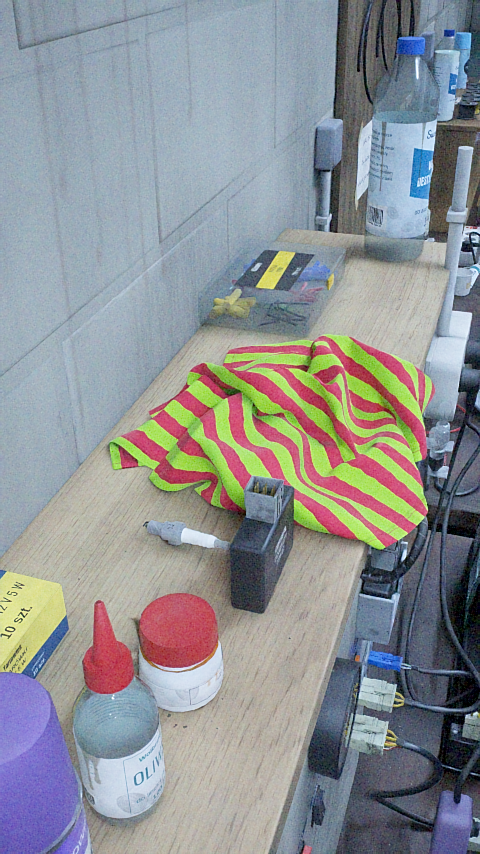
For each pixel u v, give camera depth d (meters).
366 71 1.565
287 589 0.569
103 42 0.640
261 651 0.521
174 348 0.884
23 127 0.553
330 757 0.571
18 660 0.481
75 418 0.691
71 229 0.635
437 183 2.725
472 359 1.162
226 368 0.720
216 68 0.872
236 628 0.538
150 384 0.821
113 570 0.588
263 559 0.522
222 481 0.626
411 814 0.967
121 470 0.693
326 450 0.696
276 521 0.544
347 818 0.981
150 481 0.679
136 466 0.696
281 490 0.541
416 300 0.987
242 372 0.703
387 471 0.666
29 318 0.598
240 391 0.740
